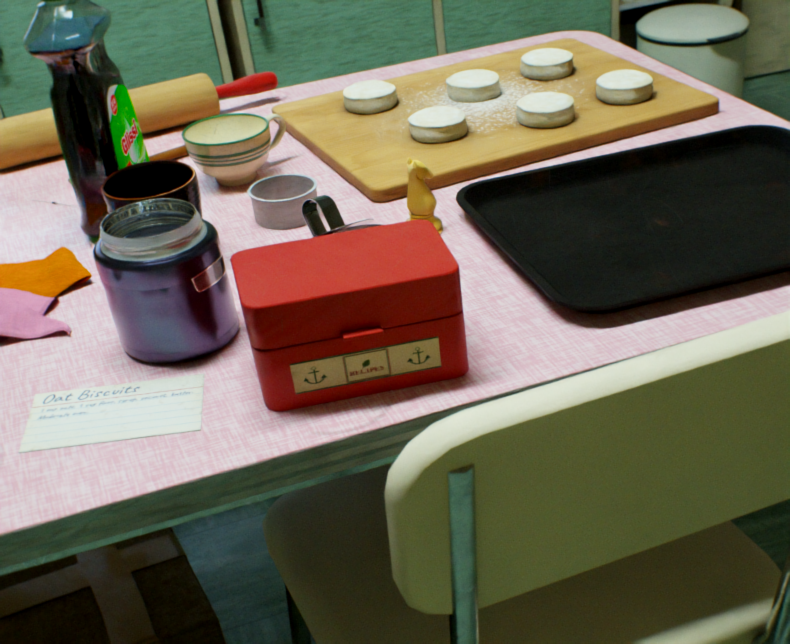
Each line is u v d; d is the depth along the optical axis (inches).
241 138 47.48
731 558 40.20
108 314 38.17
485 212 41.85
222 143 44.26
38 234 44.22
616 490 28.26
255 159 45.29
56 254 41.47
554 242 39.31
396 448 31.81
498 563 28.38
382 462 33.78
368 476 46.14
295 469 30.93
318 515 44.34
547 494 27.23
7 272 41.43
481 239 40.20
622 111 47.46
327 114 50.56
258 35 99.20
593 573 40.08
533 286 37.00
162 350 34.56
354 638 38.73
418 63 57.44
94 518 29.56
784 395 28.35
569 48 55.09
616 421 26.37
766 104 120.69
